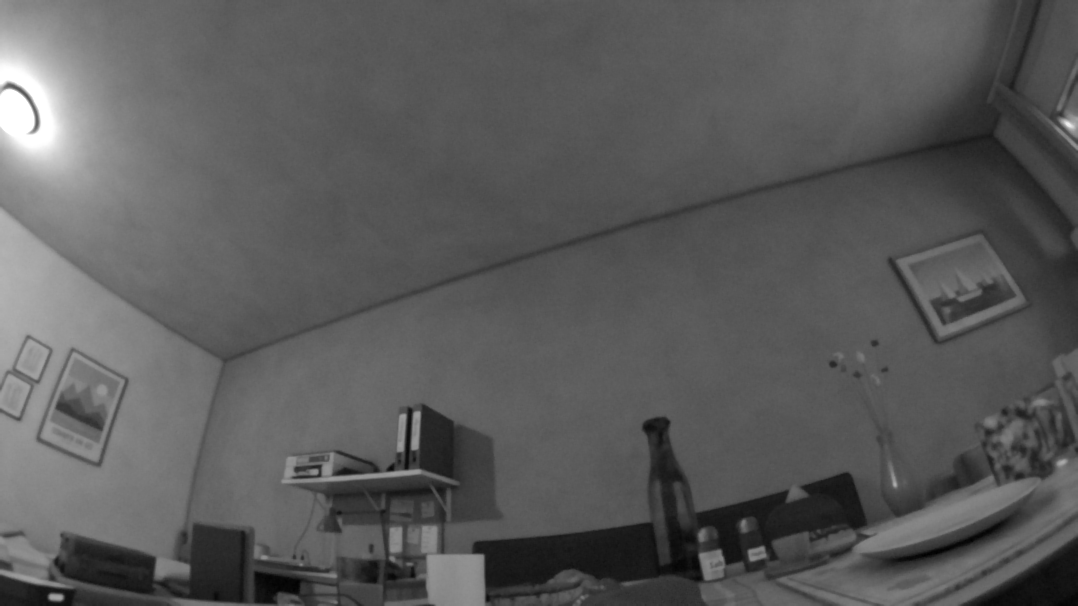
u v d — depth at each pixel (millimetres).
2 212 1317
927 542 196
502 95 1606
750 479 1434
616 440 1720
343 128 1626
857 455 1307
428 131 1710
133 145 1396
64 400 1676
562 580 674
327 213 2021
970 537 187
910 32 1271
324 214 2023
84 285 1987
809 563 389
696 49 1463
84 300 1974
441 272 2530
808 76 1539
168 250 2024
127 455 2066
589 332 2053
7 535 804
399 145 1749
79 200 1528
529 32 1385
